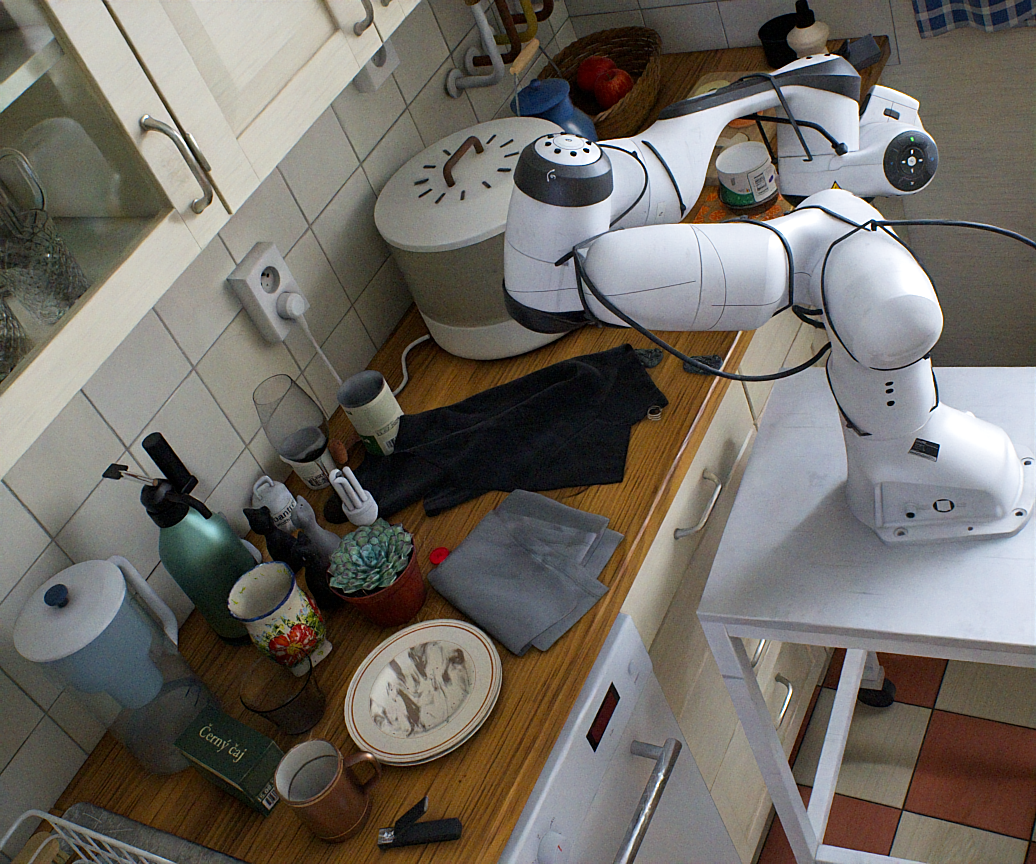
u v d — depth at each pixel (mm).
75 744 1639
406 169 1963
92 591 1452
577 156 1294
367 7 1457
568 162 1289
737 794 2009
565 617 1525
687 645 1793
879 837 2139
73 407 1589
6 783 1557
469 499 1737
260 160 1384
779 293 1313
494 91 2277
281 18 1393
